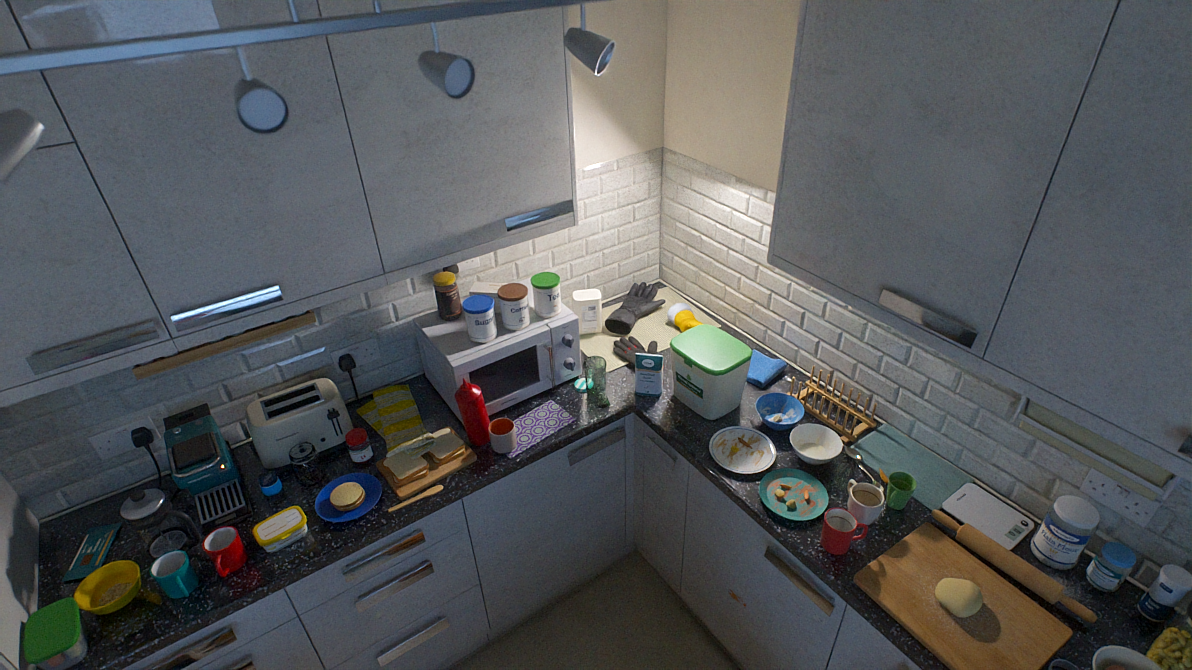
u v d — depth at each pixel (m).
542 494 2.139
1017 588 1.591
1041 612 1.519
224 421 1.986
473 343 2.034
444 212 1.756
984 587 1.575
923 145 1.333
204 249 1.453
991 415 1.766
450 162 1.701
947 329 1.401
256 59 1.348
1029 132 1.164
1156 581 1.488
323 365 2.095
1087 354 1.212
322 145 1.498
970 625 1.495
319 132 1.482
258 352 1.950
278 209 1.505
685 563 2.305
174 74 1.279
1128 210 1.082
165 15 1.231
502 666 2.370
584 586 2.635
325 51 1.415
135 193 1.330
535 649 2.421
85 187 1.278
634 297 2.643
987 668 1.414
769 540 1.821
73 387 1.706
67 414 1.724
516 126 1.765
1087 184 1.117
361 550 1.785
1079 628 1.504
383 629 1.983
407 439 2.034
